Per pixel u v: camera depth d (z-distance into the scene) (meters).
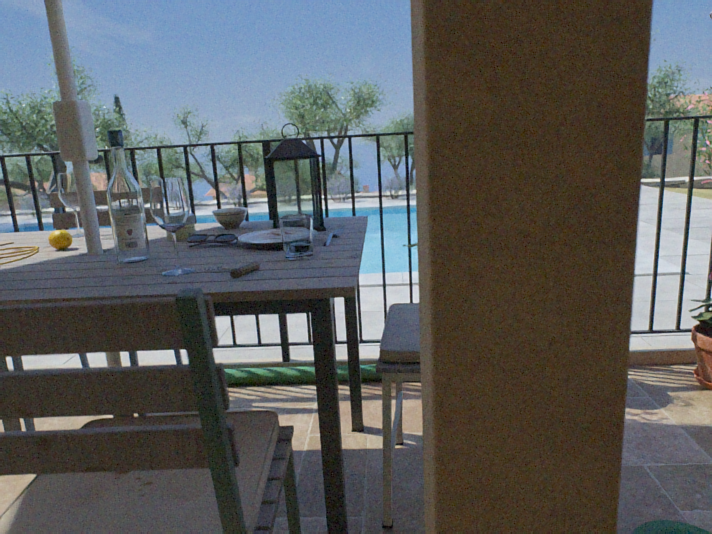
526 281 0.530
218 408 0.579
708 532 1.306
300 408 2.070
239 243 1.426
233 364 2.361
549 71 0.483
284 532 1.423
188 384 0.591
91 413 0.607
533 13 0.473
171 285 1.041
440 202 0.516
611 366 0.547
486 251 0.525
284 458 0.962
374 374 2.237
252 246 1.376
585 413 0.560
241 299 0.979
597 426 0.563
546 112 0.492
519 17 0.474
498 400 0.562
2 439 0.622
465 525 0.599
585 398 0.556
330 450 1.087
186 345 0.546
